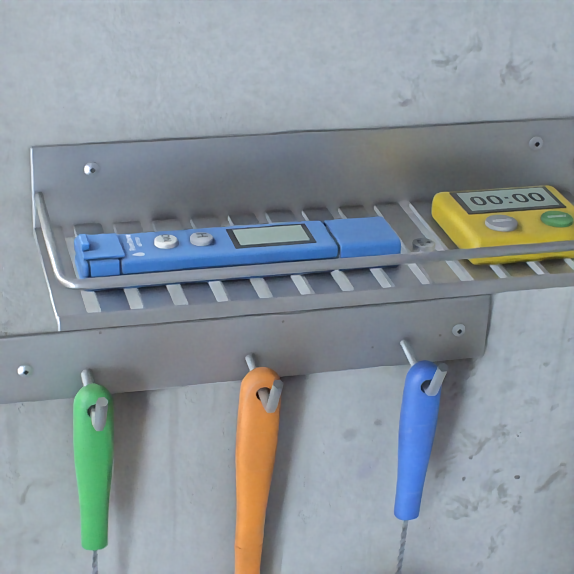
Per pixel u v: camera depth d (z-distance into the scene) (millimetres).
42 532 799
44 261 678
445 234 727
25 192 703
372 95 730
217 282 756
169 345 762
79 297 647
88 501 759
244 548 816
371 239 682
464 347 815
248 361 774
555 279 687
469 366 828
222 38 694
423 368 768
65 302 642
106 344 751
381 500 856
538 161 772
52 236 659
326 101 725
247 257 664
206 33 691
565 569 924
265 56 705
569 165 779
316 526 852
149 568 832
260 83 711
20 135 689
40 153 694
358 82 725
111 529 811
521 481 879
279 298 650
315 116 727
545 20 737
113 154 704
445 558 892
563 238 699
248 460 778
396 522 867
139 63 689
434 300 796
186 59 694
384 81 729
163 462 800
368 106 733
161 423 788
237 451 778
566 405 861
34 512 792
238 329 769
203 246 666
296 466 827
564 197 739
